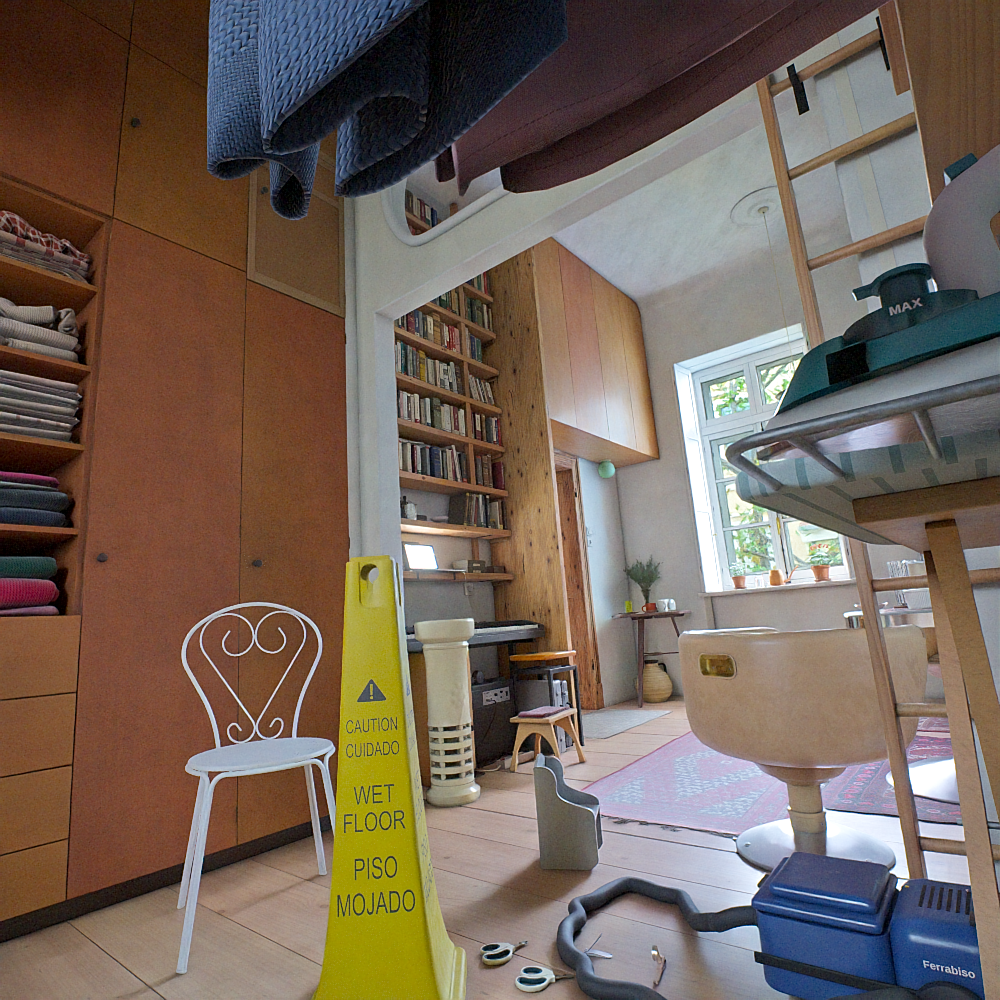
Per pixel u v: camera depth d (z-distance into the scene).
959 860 1.663
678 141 1.927
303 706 2.322
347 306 2.896
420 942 1.134
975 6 0.667
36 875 1.607
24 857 1.596
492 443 4.277
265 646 2.250
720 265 5.516
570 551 5.274
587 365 4.982
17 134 1.911
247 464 2.334
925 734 3.181
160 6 2.399
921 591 2.332
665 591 5.593
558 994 1.215
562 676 3.818
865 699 1.591
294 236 2.720
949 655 0.782
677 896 1.540
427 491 3.926
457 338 4.194
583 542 5.284
